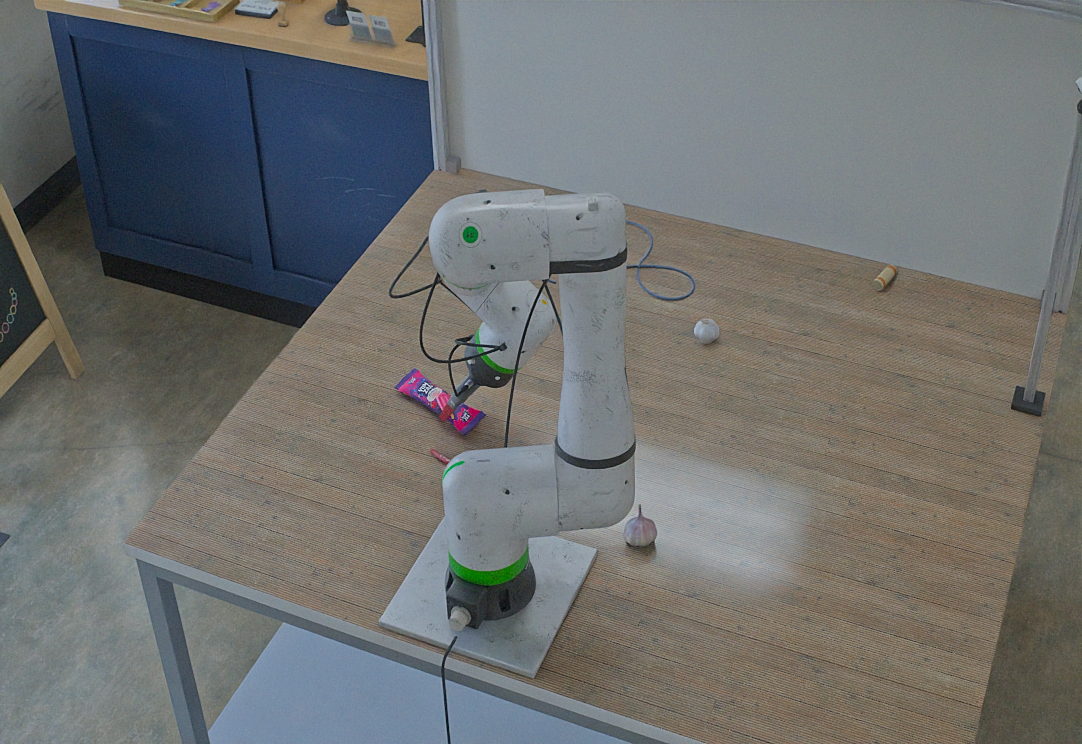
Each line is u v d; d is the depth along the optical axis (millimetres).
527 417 2868
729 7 3045
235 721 3073
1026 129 2915
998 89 2895
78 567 3750
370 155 3999
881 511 2646
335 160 4059
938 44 2898
